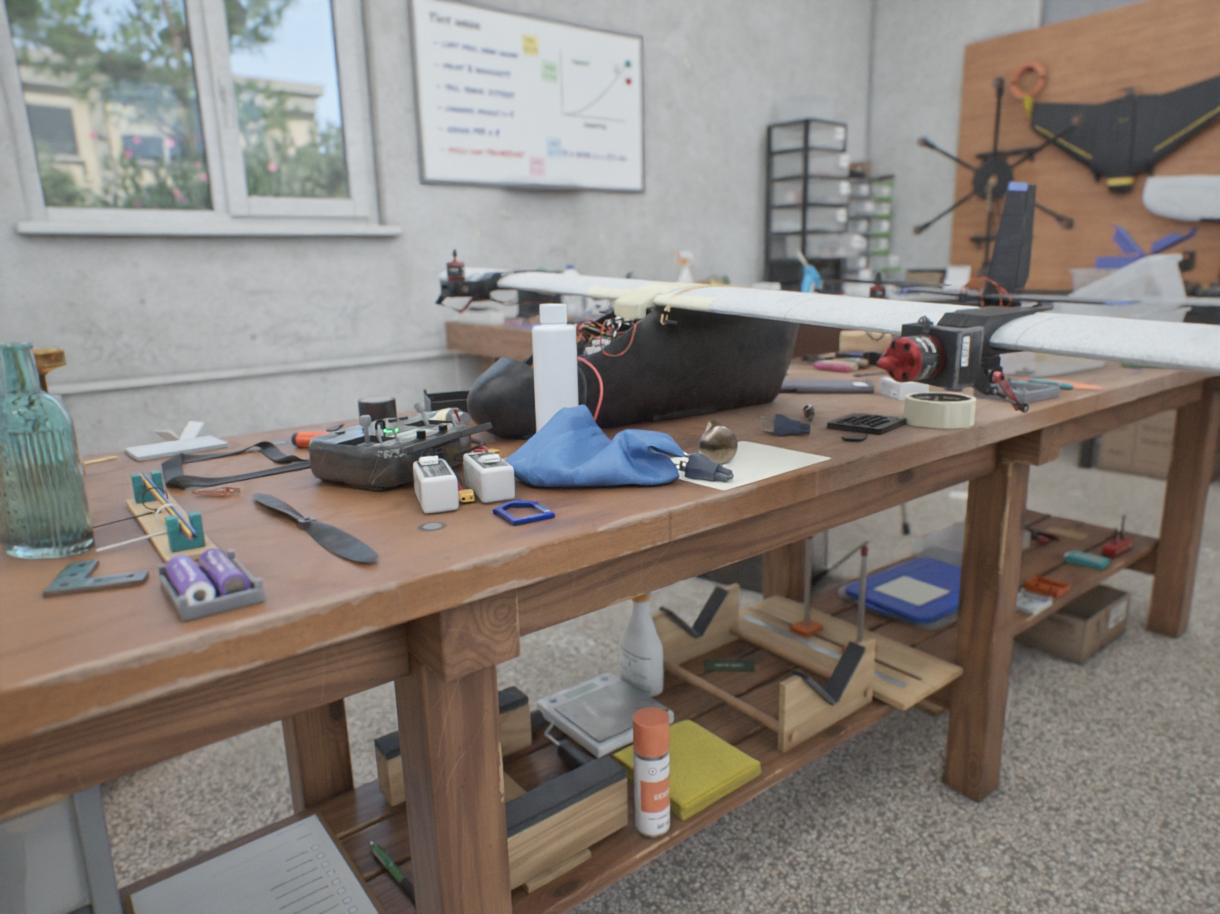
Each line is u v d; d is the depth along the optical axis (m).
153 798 1.464
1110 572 1.842
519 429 0.998
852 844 1.316
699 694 1.347
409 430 0.856
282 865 0.972
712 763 1.124
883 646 1.466
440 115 3.062
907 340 0.607
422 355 3.179
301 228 2.771
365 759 1.567
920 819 1.372
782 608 1.634
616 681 1.339
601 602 0.803
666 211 3.857
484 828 0.728
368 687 0.658
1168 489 1.955
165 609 0.526
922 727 1.640
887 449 0.927
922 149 4.465
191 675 0.487
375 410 1.062
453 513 0.719
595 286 1.225
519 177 3.318
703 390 1.122
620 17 3.511
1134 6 3.559
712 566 0.898
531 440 0.812
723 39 3.901
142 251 2.538
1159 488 3.263
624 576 0.817
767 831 1.350
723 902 1.202
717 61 3.901
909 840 1.323
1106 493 3.208
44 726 0.444
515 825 0.908
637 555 0.823
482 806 0.723
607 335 1.050
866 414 1.091
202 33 2.607
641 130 3.664
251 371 2.787
